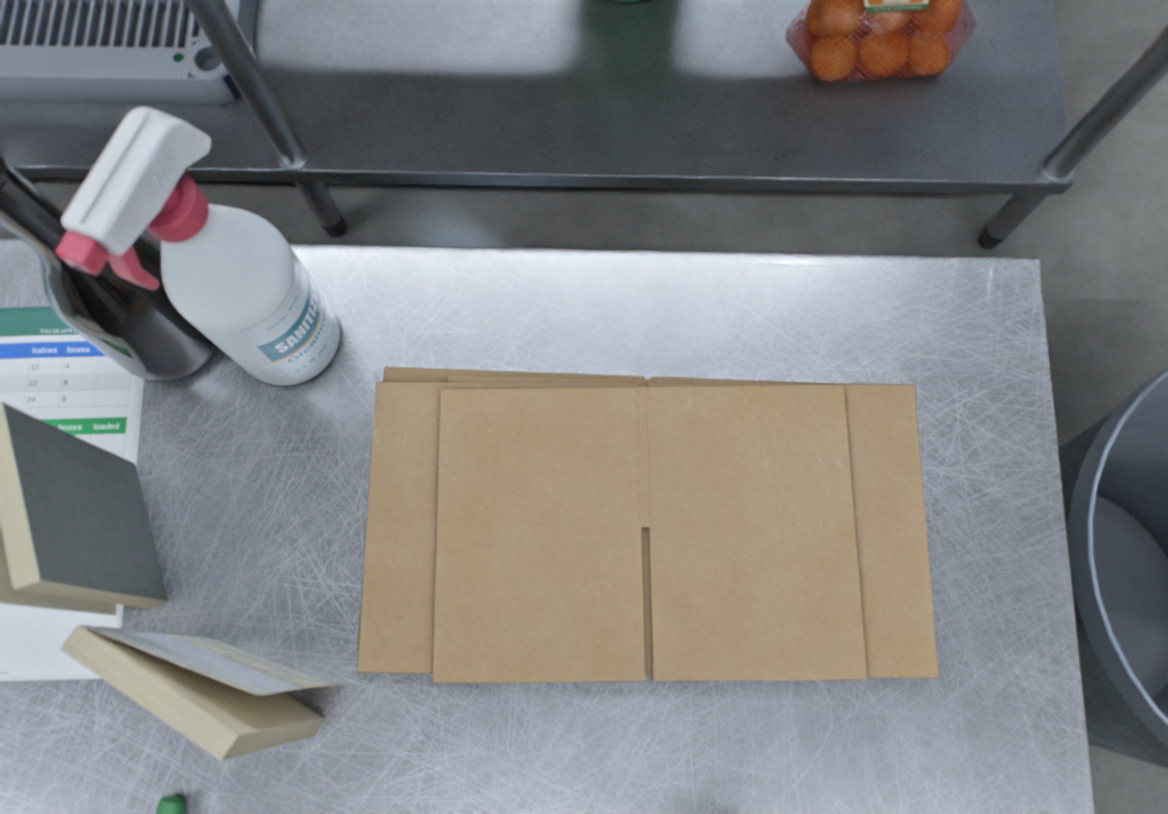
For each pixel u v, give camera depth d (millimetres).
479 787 633
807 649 636
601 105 1435
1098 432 1002
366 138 1428
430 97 1443
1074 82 1715
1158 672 1453
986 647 650
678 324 711
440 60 1459
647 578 654
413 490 671
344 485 685
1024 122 1418
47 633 662
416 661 642
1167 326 1598
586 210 1667
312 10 1484
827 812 626
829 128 1420
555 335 711
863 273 719
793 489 663
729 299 716
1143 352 1588
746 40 1459
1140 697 906
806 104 1431
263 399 702
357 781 635
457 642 641
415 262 727
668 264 723
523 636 641
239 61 1174
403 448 679
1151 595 1482
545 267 724
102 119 1442
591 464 670
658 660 636
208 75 1385
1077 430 1557
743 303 715
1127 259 1629
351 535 676
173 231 502
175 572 671
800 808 627
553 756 637
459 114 1435
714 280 720
